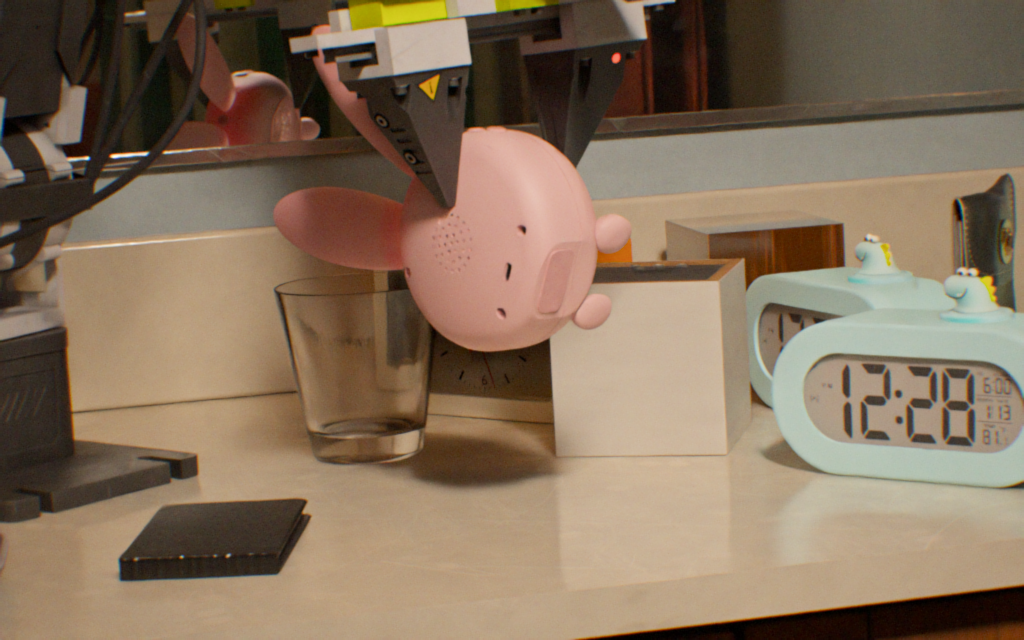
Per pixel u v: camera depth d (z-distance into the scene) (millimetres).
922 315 1224
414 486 1260
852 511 1150
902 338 1196
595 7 1164
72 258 1514
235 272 1537
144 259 1524
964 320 1192
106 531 1197
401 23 1106
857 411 1220
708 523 1144
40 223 1253
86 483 1259
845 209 1620
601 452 1306
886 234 1629
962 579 1077
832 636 1088
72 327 1519
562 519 1169
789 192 1611
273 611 1032
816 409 1233
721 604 1054
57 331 1324
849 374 1219
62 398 1326
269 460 1347
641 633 1082
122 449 1344
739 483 1224
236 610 1037
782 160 1627
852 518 1137
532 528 1154
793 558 1070
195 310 1534
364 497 1241
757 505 1174
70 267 1514
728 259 1363
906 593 1072
